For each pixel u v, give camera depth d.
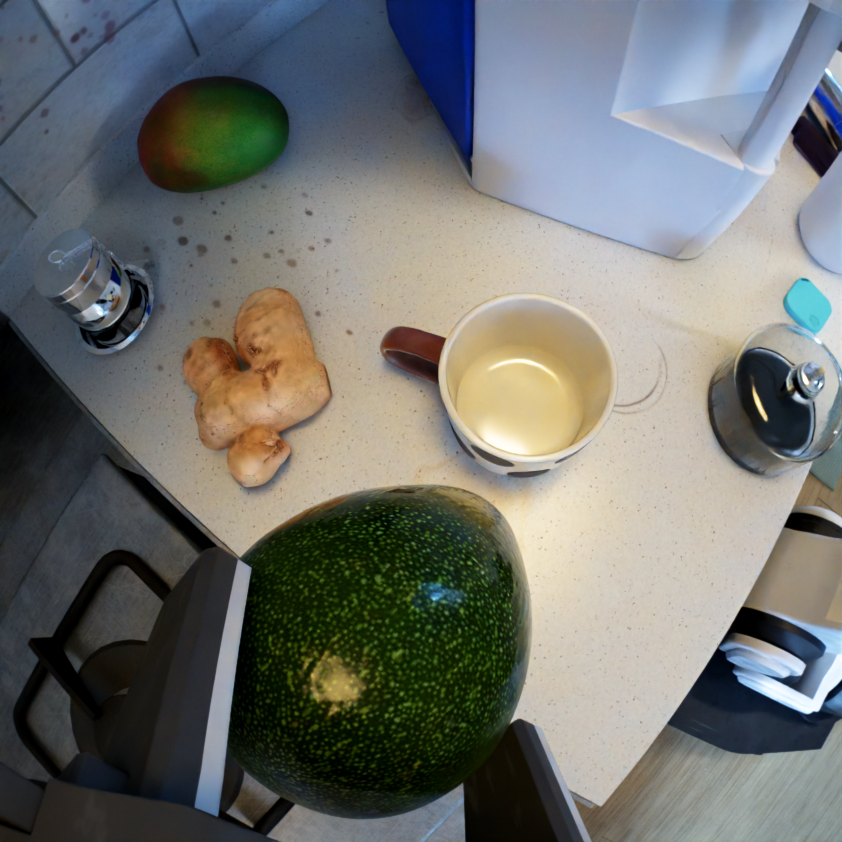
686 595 0.330
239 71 0.471
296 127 0.442
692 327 0.377
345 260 0.402
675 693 0.314
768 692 0.785
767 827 0.953
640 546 0.341
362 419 0.371
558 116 0.302
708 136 0.275
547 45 0.254
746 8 0.211
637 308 0.383
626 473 0.353
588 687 0.319
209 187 0.396
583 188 0.354
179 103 0.352
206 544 0.435
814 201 0.357
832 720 0.859
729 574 0.332
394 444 0.365
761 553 0.333
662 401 0.364
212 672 0.072
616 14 0.214
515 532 0.347
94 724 0.330
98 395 0.386
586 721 0.313
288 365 0.345
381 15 0.483
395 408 0.372
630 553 0.340
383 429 0.368
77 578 0.384
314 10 0.489
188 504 0.361
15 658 0.366
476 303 0.388
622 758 0.304
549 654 0.326
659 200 0.330
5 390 0.449
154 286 0.407
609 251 0.395
